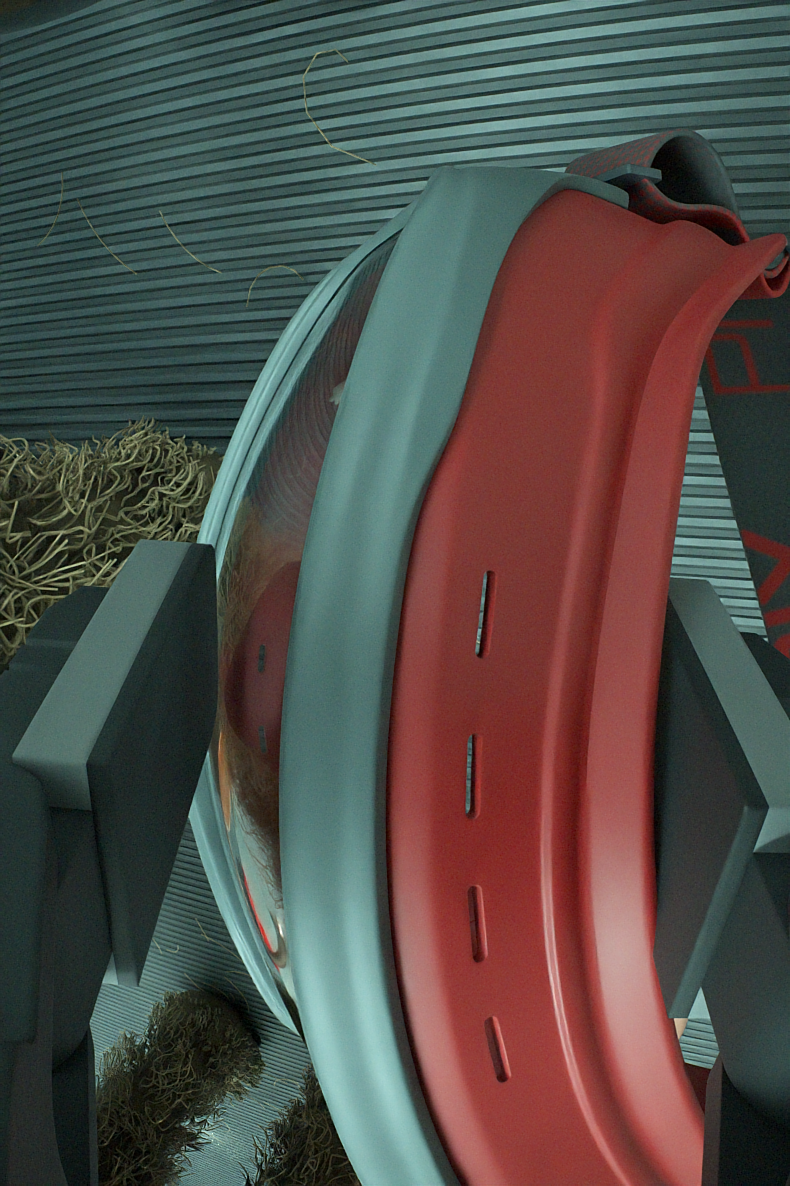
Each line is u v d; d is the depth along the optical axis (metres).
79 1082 0.058
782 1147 0.056
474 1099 0.075
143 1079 0.450
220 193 0.243
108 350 0.289
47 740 0.061
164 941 0.501
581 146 0.201
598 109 0.195
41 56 0.240
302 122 0.223
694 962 0.066
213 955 0.485
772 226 0.193
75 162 0.255
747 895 0.061
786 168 0.186
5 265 0.287
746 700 0.071
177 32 0.222
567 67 0.192
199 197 0.246
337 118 0.219
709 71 0.181
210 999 0.499
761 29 0.173
